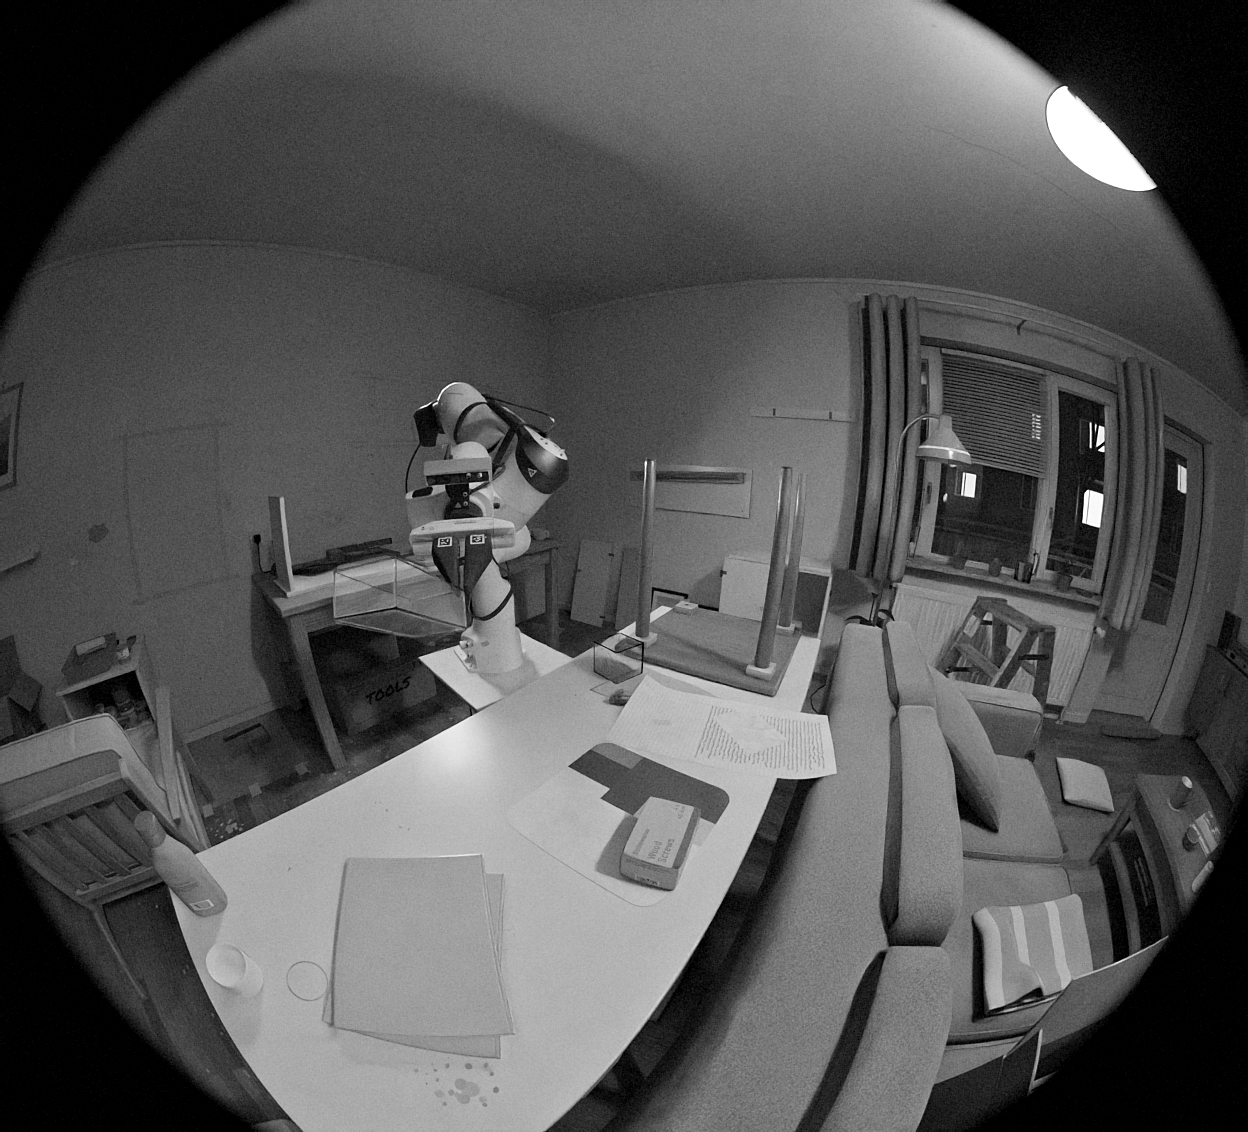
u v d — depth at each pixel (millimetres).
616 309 2582
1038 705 826
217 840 772
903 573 1827
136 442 835
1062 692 1373
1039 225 526
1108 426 1073
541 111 708
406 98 502
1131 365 663
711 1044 177
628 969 271
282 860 309
